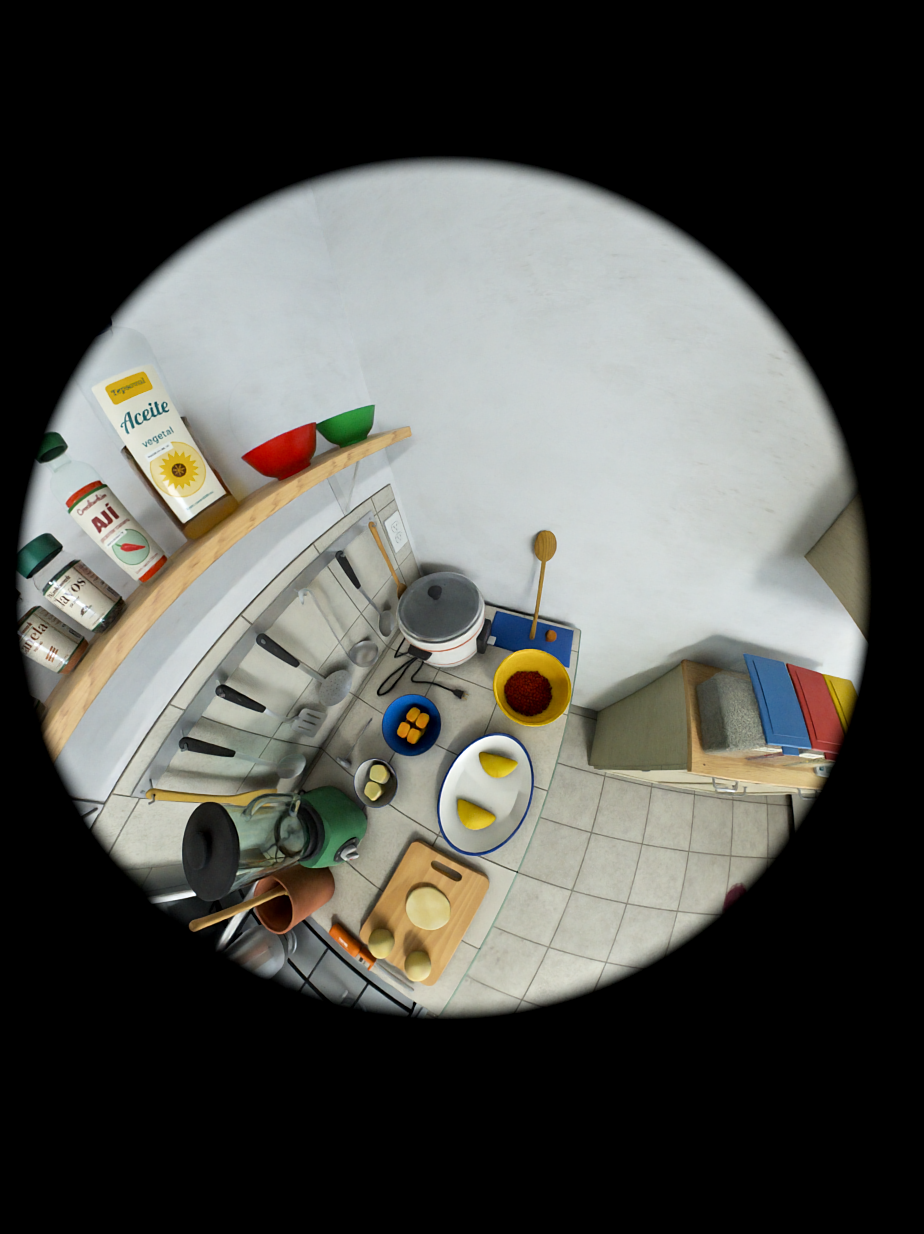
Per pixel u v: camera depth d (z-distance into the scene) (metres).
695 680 0.448
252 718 0.319
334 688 0.505
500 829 0.319
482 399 0.338
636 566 0.423
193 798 0.167
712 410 0.156
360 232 0.127
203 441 0.182
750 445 0.143
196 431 0.168
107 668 0.067
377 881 0.261
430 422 0.417
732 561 0.267
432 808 0.380
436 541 0.700
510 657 0.540
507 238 0.112
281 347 0.211
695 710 0.394
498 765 0.408
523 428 0.349
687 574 0.354
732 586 0.293
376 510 0.545
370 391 0.402
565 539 0.481
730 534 0.244
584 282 0.129
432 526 0.659
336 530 0.449
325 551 0.432
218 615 0.262
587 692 0.986
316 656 0.464
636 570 0.430
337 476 0.420
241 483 0.254
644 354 0.164
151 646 0.167
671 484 0.271
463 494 0.527
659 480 0.280
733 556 0.261
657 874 0.380
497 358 0.270
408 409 0.410
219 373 0.158
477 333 0.247
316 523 0.408
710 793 0.526
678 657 0.520
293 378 0.256
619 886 0.414
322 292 0.204
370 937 0.151
